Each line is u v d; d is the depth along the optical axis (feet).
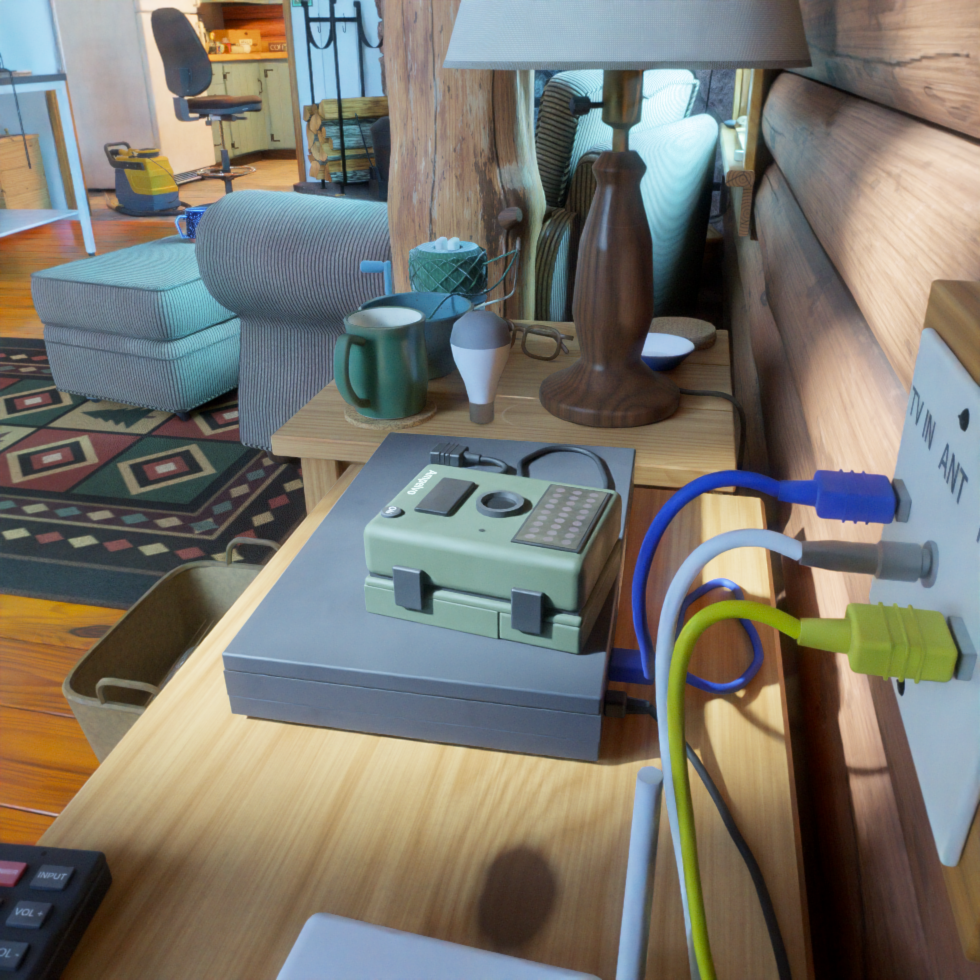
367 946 1.153
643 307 2.912
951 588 0.856
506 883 1.365
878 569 0.923
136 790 1.542
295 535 2.344
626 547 2.270
